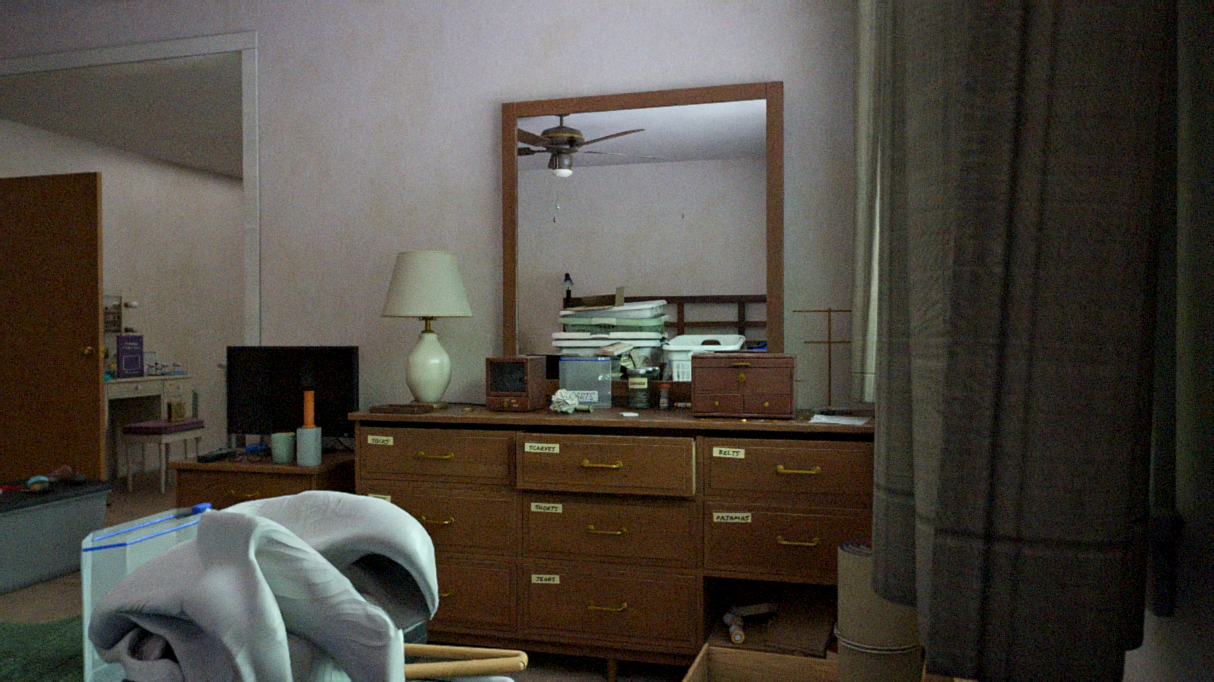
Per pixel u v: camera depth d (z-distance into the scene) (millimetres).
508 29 3118
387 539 565
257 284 3395
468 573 2669
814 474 2386
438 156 3198
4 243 5282
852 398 2457
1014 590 505
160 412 6186
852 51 2805
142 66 3593
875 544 679
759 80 2885
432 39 3198
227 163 6968
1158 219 563
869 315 2399
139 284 6578
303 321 3359
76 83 4721
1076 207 494
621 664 2761
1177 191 606
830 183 2828
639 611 2526
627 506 2531
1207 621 557
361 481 2768
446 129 3188
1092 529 501
